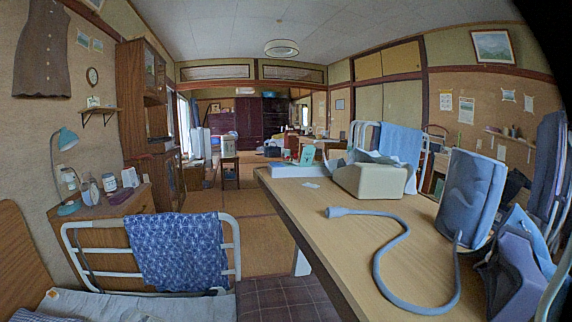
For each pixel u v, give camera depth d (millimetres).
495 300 51
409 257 169
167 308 537
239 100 5730
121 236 702
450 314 86
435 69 1142
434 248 171
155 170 1562
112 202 732
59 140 563
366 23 1435
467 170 139
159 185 1616
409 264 159
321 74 3730
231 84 3681
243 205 2234
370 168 303
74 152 883
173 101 3713
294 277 549
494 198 104
